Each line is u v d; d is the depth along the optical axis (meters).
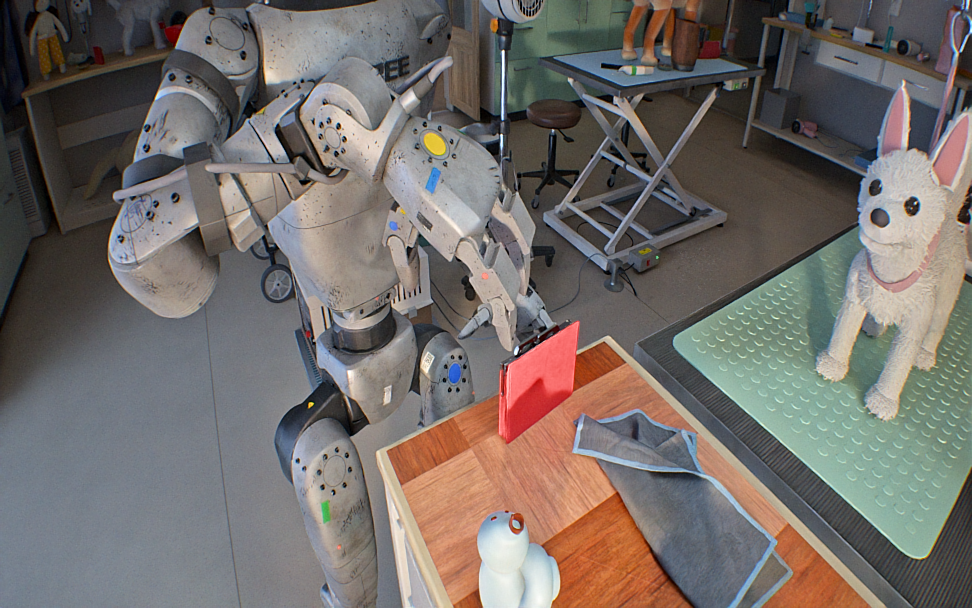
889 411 0.576
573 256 2.561
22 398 1.694
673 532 0.441
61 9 2.573
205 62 0.409
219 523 1.390
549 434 0.540
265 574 1.287
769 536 0.447
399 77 0.565
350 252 0.592
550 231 2.758
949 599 0.413
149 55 2.640
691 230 2.688
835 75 3.605
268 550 1.339
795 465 0.543
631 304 2.254
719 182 3.344
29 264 2.432
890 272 0.508
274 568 1.302
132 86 2.990
